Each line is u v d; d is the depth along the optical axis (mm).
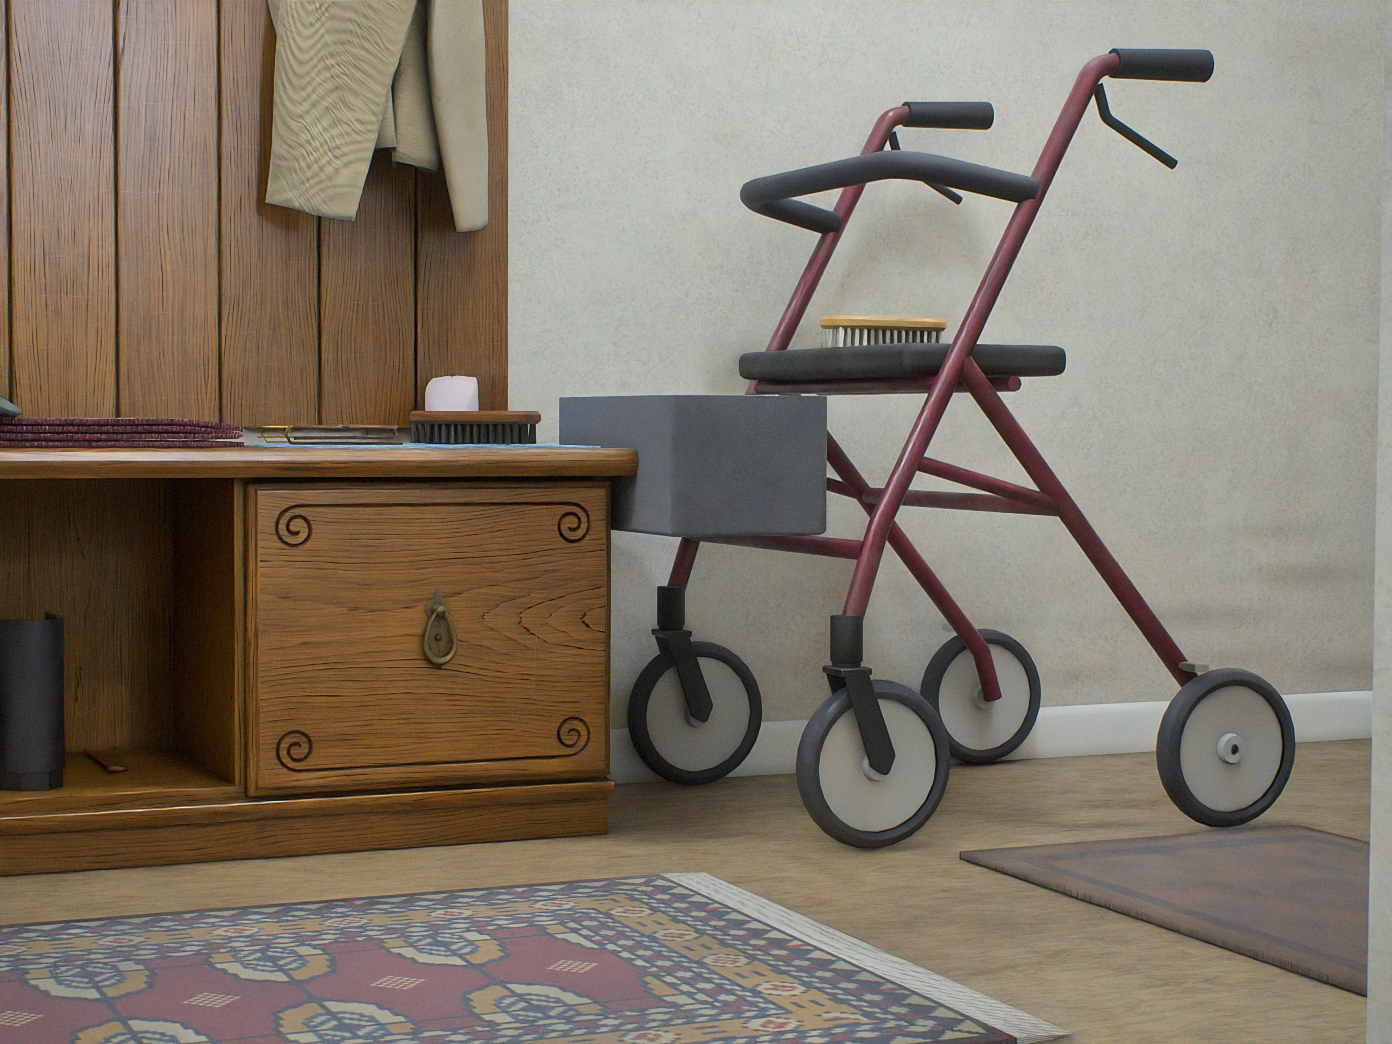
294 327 2866
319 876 2431
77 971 1979
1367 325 3532
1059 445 3326
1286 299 3471
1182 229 3393
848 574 3202
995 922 2221
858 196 3092
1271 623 3486
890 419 3217
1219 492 3439
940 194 3232
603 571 2651
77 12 2747
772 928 2161
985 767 3227
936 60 3220
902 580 3235
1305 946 2086
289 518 2506
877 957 2063
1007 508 2779
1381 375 1388
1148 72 2681
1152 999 1926
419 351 2931
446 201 2936
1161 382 3390
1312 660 3519
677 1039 1769
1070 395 3330
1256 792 2751
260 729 2503
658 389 3078
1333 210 3498
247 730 2511
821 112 3154
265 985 1933
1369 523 3550
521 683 2618
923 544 3246
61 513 2755
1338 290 3508
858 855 2563
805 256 3155
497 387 2973
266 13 2835
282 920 2185
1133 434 3375
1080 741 3346
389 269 2910
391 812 2584
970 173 2610
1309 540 3507
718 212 3101
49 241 2746
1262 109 3439
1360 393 3533
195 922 2175
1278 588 3489
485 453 2571
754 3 3108
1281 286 3466
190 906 2277
